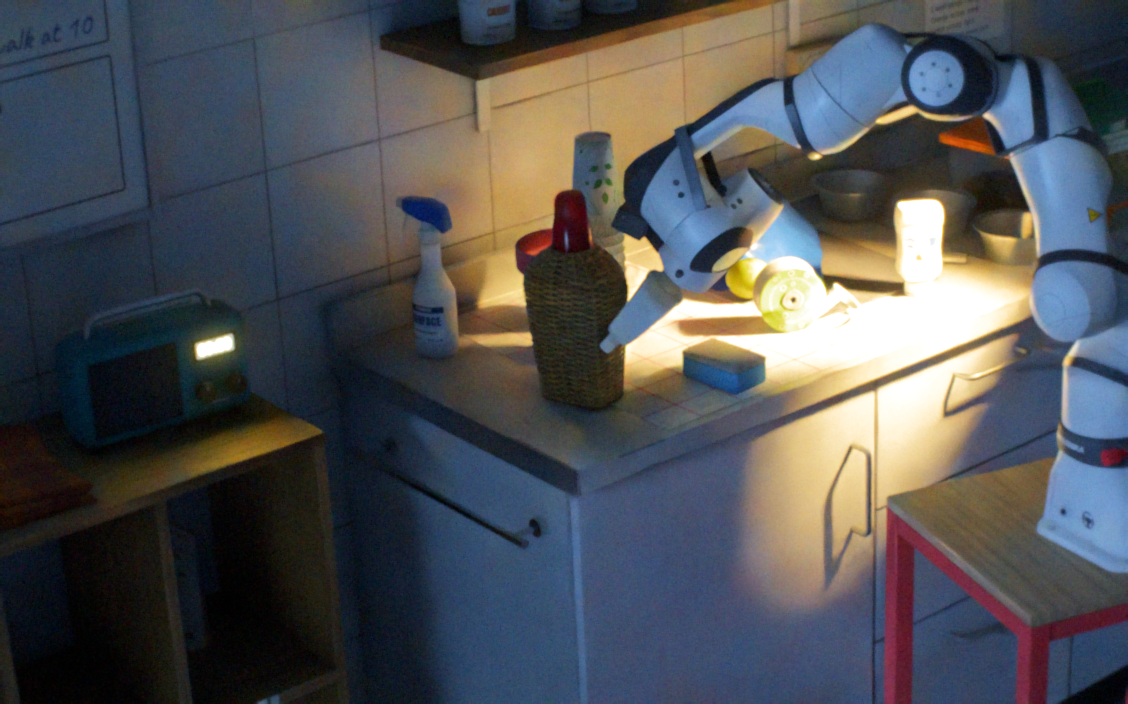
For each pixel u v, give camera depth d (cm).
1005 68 307.6
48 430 339.5
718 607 357.6
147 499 319.8
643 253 404.5
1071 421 314.2
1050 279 301.5
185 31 342.3
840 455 365.4
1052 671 415.9
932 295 382.1
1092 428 312.1
